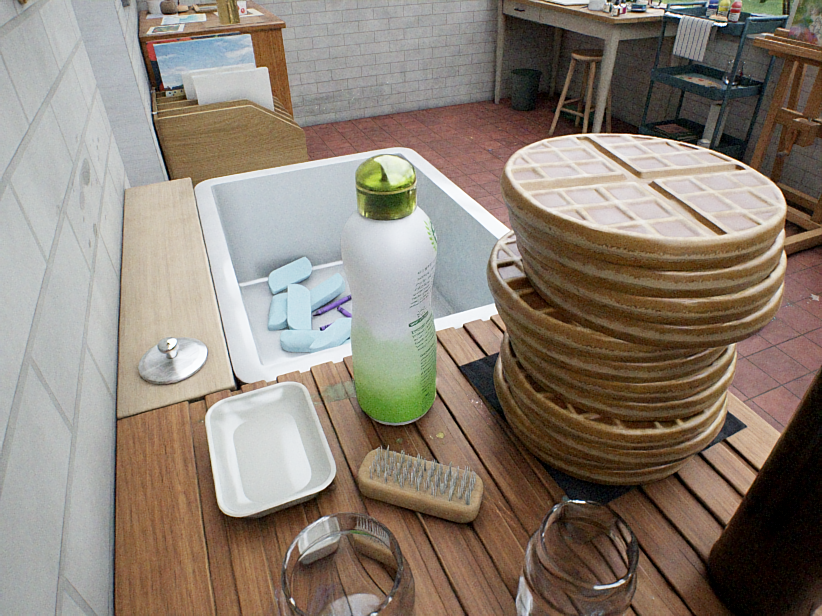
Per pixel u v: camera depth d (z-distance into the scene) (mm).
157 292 648
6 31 441
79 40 805
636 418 370
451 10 3888
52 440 331
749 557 312
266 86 2237
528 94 4067
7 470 264
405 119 4034
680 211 314
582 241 296
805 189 2824
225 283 679
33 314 355
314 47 3671
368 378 442
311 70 3747
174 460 447
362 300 400
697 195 323
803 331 1960
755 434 456
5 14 448
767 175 3008
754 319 318
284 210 1007
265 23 2539
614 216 305
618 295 309
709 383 362
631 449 373
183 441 463
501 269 401
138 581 363
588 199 323
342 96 3932
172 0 2893
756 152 2679
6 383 288
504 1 3847
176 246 737
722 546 341
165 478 432
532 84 4022
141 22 2723
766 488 295
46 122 506
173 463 444
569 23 3286
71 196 535
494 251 417
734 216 302
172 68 2244
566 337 342
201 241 747
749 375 1782
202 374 530
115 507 419
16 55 455
